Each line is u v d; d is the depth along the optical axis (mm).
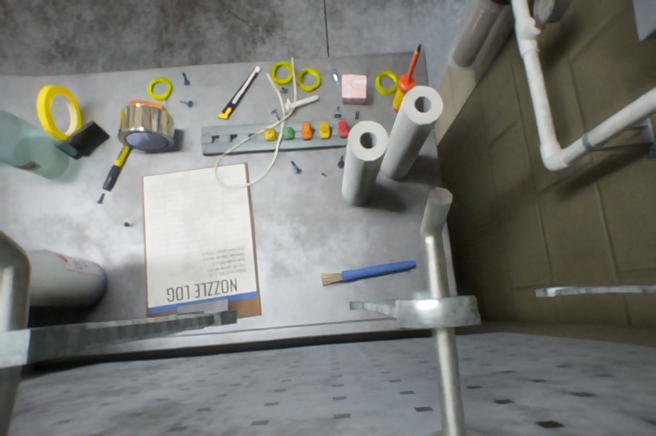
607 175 682
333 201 820
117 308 770
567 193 799
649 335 513
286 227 807
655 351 301
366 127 586
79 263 707
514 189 1018
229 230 800
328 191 825
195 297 771
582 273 768
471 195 1305
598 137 569
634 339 475
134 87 873
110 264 788
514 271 1047
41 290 614
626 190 643
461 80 1329
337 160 840
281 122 839
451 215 1515
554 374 232
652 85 591
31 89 870
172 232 799
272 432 160
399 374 277
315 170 835
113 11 1958
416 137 634
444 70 1900
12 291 132
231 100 860
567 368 247
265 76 881
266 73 883
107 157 837
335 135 835
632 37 623
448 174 1519
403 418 166
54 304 665
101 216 809
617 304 680
